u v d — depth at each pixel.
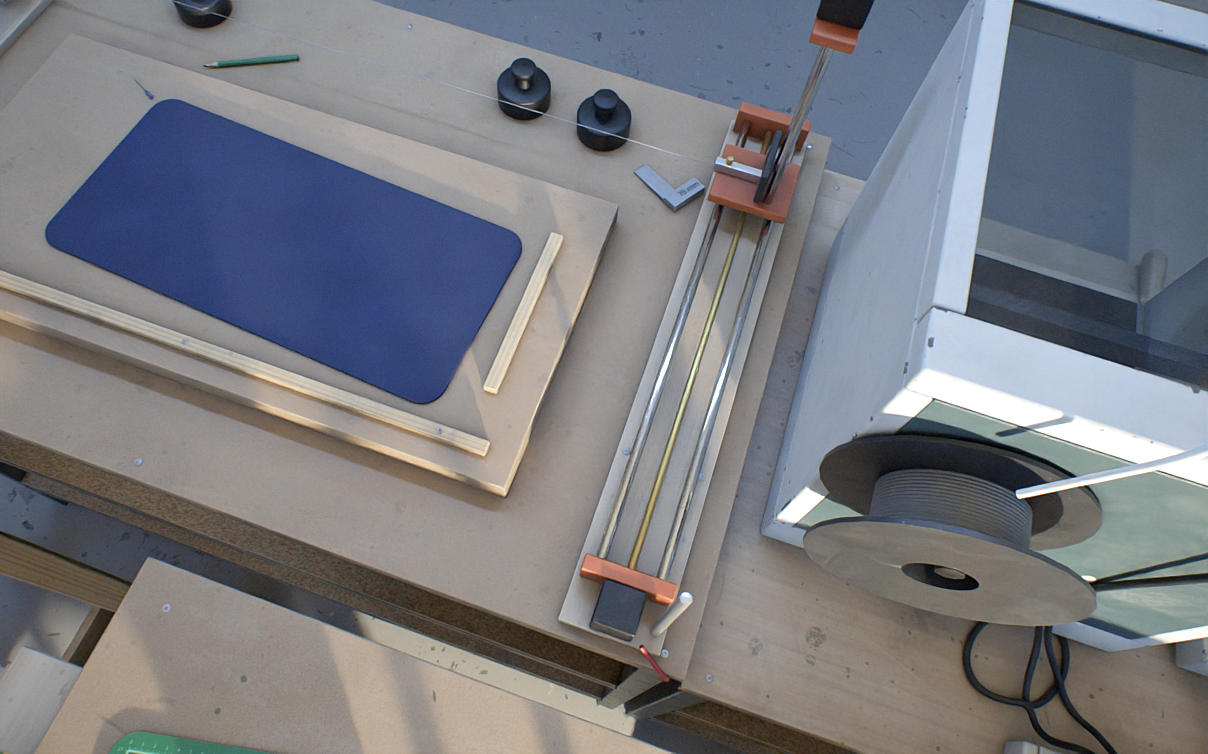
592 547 0.809
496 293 0.896
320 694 0.707
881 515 0.608
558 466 0.855
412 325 0.872
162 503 1.135
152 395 0.859
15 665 0.727
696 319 0.929
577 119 1.024
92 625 1.326
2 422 0.835
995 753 0.816
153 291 0.874
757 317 0.949
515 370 0.862
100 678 0.700
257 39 1.085
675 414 0.877
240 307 0.868
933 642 0.860
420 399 0.836
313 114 0.992
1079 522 0.595
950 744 0.817
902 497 0.600
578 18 2.244
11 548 1.089
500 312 0.891
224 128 0.969
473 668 1.504
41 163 0.935
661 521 0.825
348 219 0.925
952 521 0.571
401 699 0.710
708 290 0.947
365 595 1.118
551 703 1.486
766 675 0.835
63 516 1.572
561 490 0.844
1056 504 0.582
